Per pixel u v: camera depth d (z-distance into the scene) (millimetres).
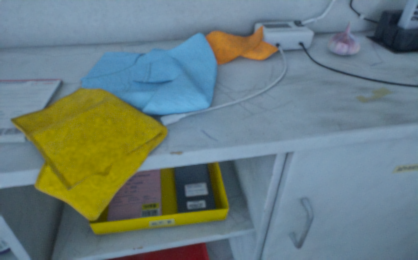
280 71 524
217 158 363
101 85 452
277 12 642
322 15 661
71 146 320
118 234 550
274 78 502
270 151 375
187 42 521
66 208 593
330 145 392
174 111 394
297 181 440
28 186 470
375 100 454
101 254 518
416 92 478
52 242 542
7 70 497
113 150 327
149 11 587
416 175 498
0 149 341
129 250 526
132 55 539
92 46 589
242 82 487
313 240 566
